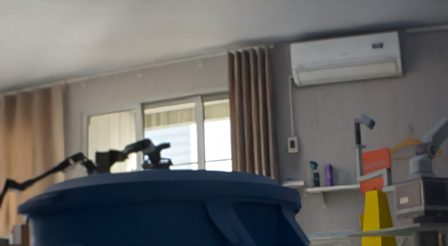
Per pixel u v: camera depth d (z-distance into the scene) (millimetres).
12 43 4224
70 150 5116
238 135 4517
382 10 4133
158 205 1017
